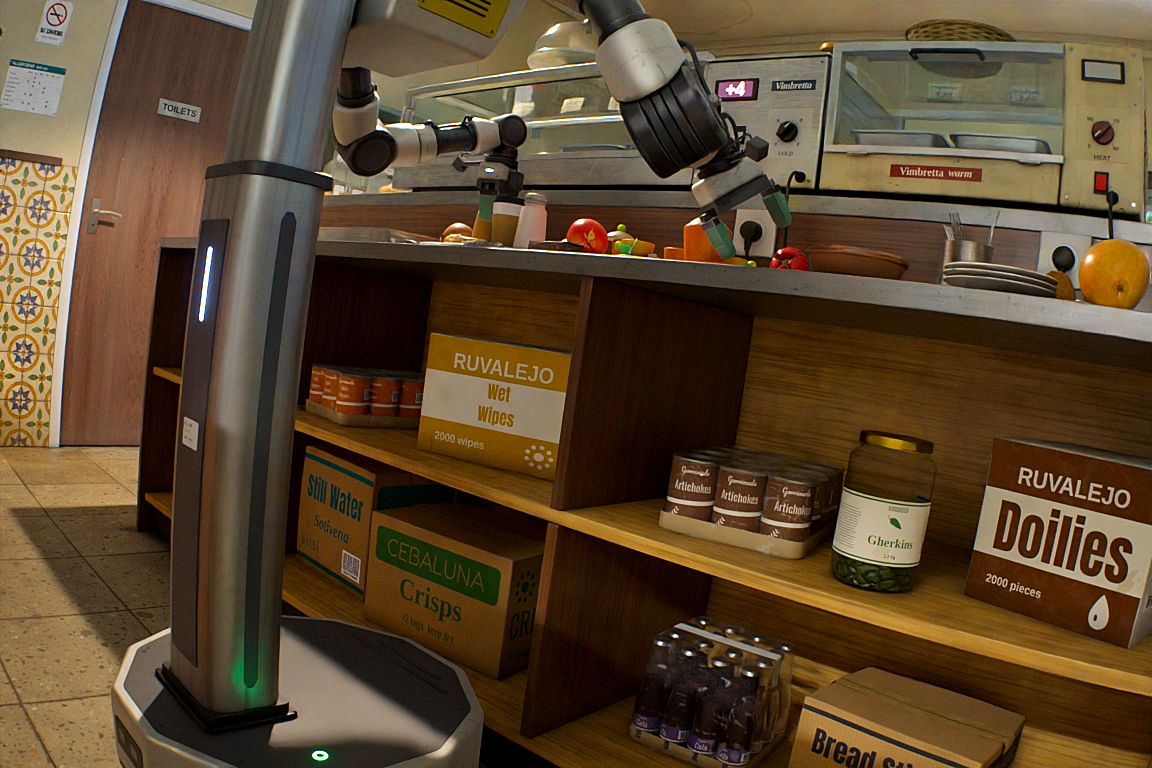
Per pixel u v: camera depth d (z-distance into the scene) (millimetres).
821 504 1216
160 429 2296
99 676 1348
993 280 888
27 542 1913
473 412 1545
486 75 4668
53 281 2929
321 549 1884
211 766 785
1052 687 1243
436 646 1560
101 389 3201
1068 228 1109
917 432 1429
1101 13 3557
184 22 3176
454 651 1535
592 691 1393
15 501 2217
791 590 1011
